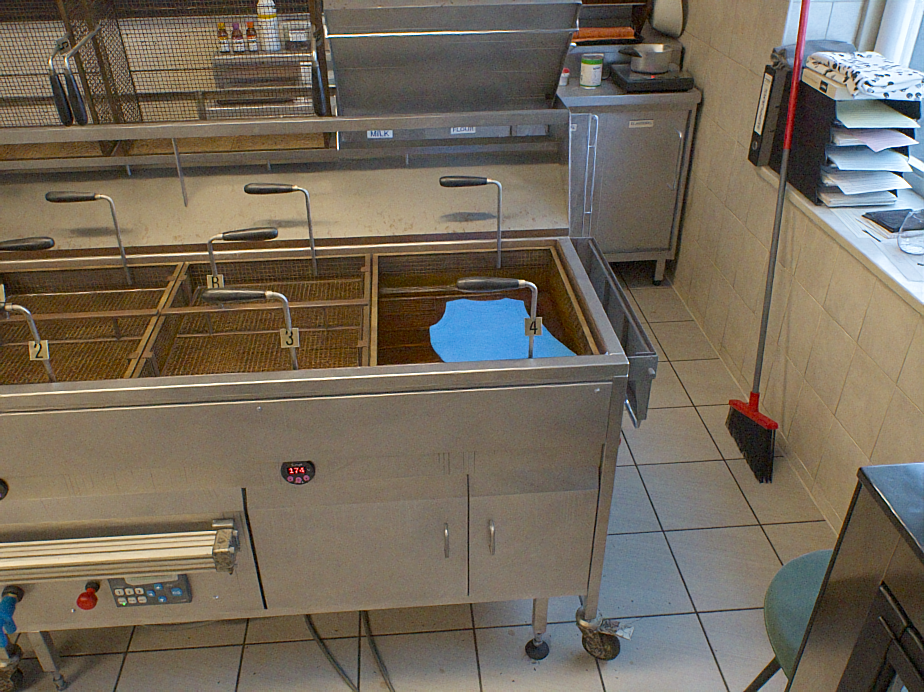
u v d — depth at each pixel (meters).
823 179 2.349
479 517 1.722
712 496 2.500
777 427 2.508
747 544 2.328
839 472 2.325
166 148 2.071
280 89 2.183
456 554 1.777
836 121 2.249
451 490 1.683
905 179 2.516
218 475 1.632
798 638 1.500
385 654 2.026
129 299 1.944
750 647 2.029
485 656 2.017
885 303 2.062
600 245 3.552
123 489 1.634
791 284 2.560
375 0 1.724
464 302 1.908
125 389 1.487
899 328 2.009
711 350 3.217
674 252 3.568
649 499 2.495
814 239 2.402
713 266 3.195
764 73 2.578
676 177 3.315
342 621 2.114
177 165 1.958
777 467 2.612
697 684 1.942
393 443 1.596
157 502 1.647
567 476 1.695
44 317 1.732
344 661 2.010
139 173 2.056
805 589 1.584
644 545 2.330
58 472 1.573
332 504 1.672
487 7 1.774
